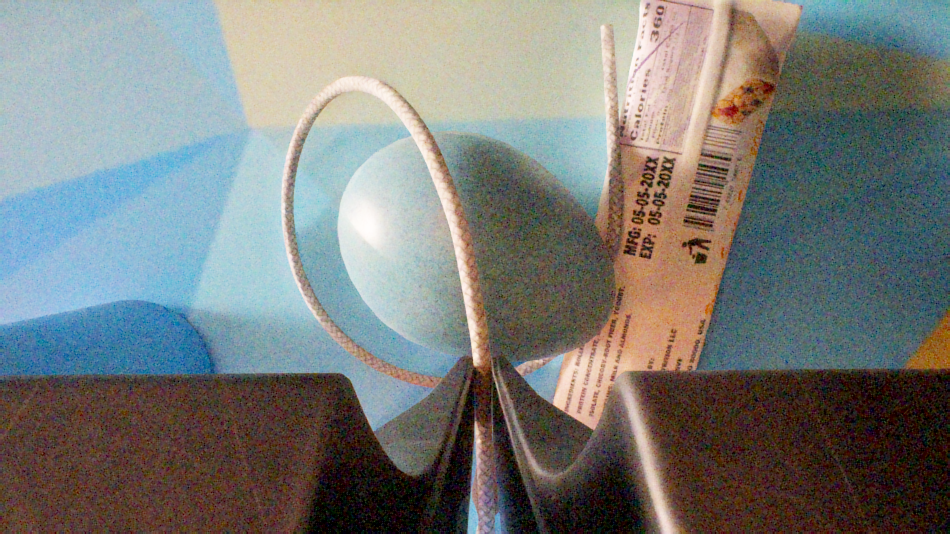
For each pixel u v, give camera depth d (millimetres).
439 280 139
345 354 207
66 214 206
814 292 191
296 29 189
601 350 186
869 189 184
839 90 179
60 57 196
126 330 176
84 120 199
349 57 189
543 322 147
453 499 82
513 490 83
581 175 190
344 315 205
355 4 186
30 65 197
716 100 168
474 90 188
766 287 192
